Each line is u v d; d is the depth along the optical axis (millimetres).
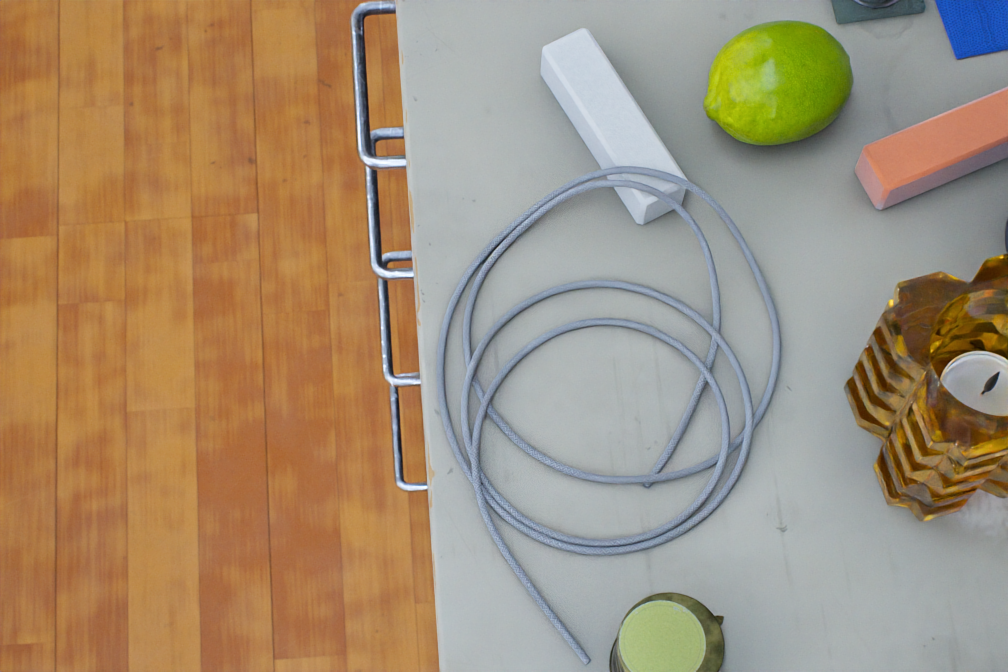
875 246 911
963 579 853
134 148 1923
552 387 882
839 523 861
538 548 855
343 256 1885
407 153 925
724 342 884
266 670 1737
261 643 1746
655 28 951
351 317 1862
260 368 1842
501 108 933
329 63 1962
